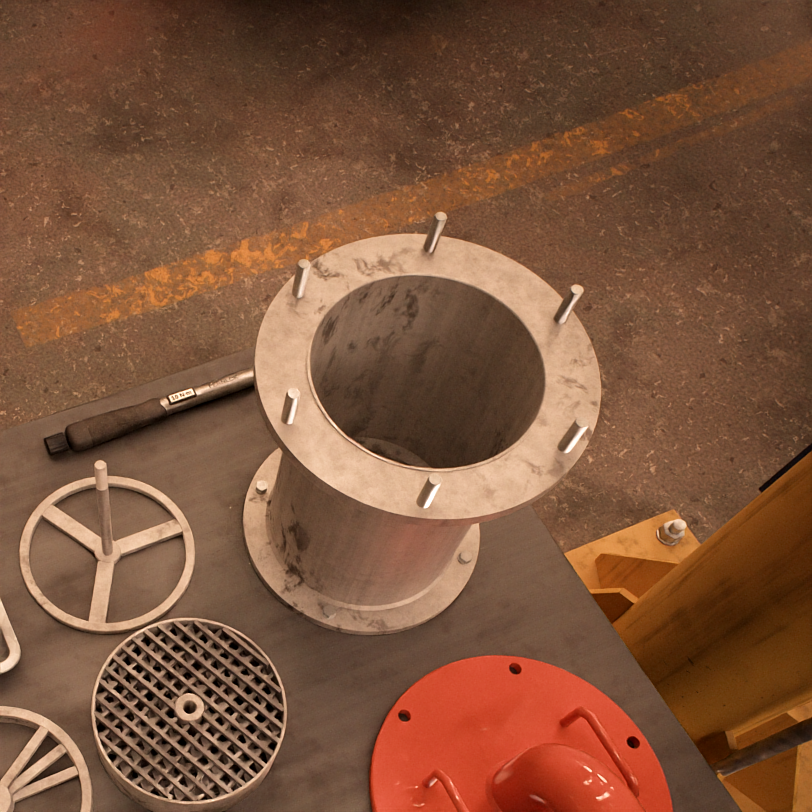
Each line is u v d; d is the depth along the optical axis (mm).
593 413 805
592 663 1015
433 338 919
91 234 2026
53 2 2273
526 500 770
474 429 964
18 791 926
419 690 981
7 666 951
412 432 1045
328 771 956
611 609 1497
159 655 939
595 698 987
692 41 2302
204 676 950
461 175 2133
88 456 1086
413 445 1061
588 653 1019
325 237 2052
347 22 2295
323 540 927
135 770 890
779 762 1478
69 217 2040
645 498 1834
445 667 992
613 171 2150
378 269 855
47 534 1045
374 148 2153
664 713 997
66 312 1945
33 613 1008
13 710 940
